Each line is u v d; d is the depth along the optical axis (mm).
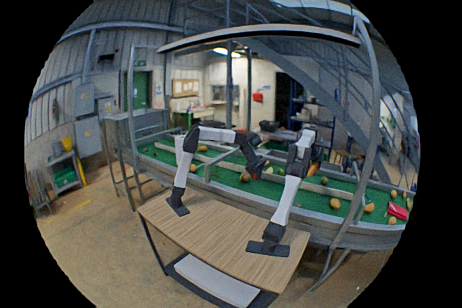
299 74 2142
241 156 1727
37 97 1190
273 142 3669
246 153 955
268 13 6058
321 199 988
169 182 1466
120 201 2226
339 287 793
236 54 4378
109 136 3323
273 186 1185
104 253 1247
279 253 634
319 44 6109
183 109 4993
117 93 3234
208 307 905
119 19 2332
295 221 897
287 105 7751
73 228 1387
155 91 4136
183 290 1067
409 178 2073
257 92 4680
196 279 999
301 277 1121
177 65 4542
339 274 970
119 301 709
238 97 5406
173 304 891
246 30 945
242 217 906
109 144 3361
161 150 1856
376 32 2431
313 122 2999
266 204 916
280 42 7252
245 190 1147
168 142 2127
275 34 932
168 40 3902
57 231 1129
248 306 812
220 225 847
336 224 692
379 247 502
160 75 4197
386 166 3158
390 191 845
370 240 586
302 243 679
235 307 811
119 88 3280
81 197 2098
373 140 475
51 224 1154
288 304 844
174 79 4530
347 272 937
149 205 971
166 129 2248
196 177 1206
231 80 2790
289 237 733
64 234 1179
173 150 1774
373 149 482
